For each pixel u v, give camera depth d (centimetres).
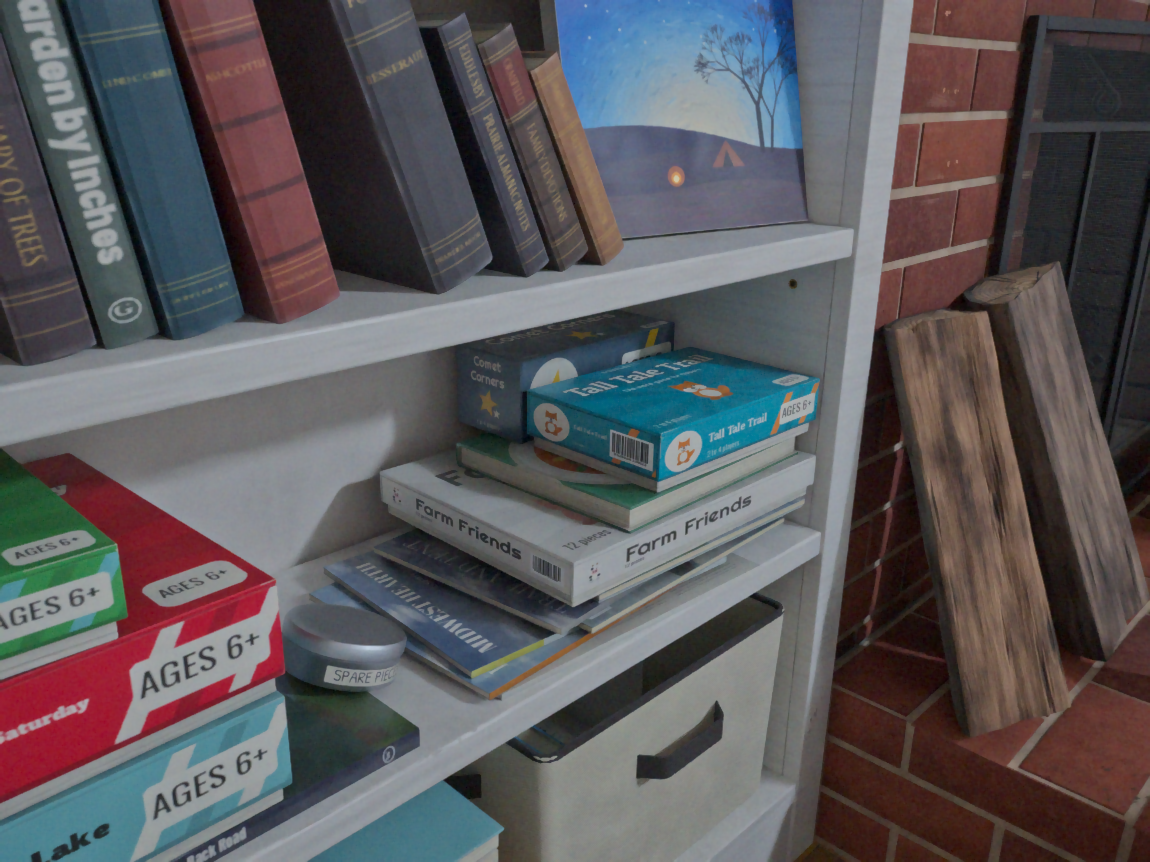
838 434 92.3
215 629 50.8
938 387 92.8
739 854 99.9
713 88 80.1
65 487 63.6
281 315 49.9
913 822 102.5
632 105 75.6
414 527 94.6
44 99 40.6
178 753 50.8
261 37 45.7
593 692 110.7
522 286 60.0
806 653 100.4
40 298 41.9
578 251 64.8
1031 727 99.7
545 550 73.5
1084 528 107.8
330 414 86.2
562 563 72.4
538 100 59.5
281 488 84.4
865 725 103.8
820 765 108.3
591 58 73.1
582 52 72.7
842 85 83.8
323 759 60.5
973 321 92.8
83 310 43.5
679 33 77.7
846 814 108.3
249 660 52.8
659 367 93.2
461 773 83.0
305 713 64.8
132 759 49.5
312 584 83.8
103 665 46.7
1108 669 109.9
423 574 81.2
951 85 96.0
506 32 56.2
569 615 74.5
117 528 58.1
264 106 46.3
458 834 72.8
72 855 47.9
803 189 86.7
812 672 101.0
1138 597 115.5
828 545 96.5
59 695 45.5
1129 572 114.6
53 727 45.7
